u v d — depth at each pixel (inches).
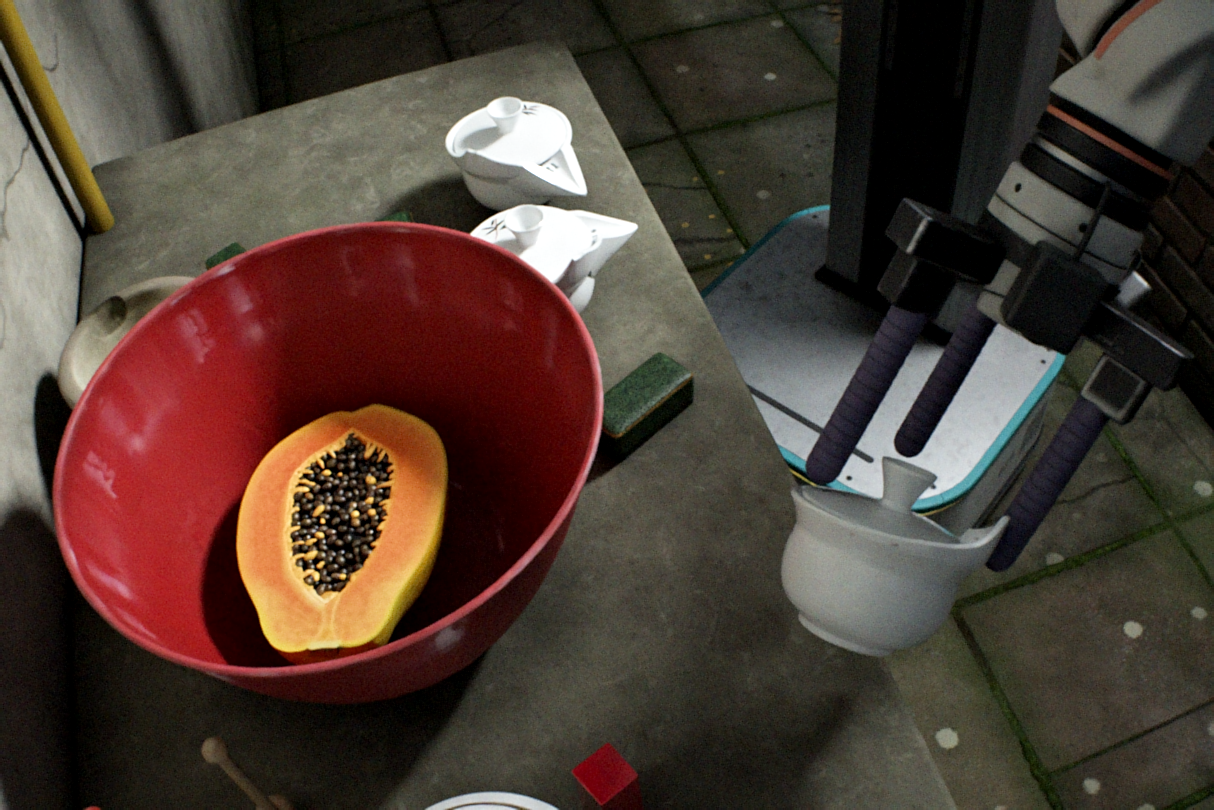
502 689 23.47
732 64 96.91
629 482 26.71
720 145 89.35
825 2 103.21
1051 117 17.26
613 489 26.61
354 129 37.10
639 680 23.37
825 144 88.52
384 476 24.37
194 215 34.93
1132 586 60.76
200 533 24.52
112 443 22.54
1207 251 63.20
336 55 103.92
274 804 20.85
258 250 24.31
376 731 23.02
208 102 69.23
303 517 23.79
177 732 23.24
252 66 100.44
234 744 22.99
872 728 22.19
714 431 27.48
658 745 22.38
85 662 24.51
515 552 25.15
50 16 36.28
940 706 57.42
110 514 21.88
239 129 37.89
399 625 24.46
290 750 22.84
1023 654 58.83
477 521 26.09
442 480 23.94
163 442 24.00
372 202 34.39
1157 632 58.70
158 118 52.13
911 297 17.82
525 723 22.93
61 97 35.90
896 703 22.49
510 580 18.34
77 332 27.54
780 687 22.99
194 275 32.98
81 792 22.37
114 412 22.67
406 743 22.80
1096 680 57.31
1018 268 17.57
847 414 19.00
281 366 25.90
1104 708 56.21
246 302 24.79
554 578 25.16
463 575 25.18
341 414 25.92
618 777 18.99
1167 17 15.05
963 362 21.39
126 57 47.66
